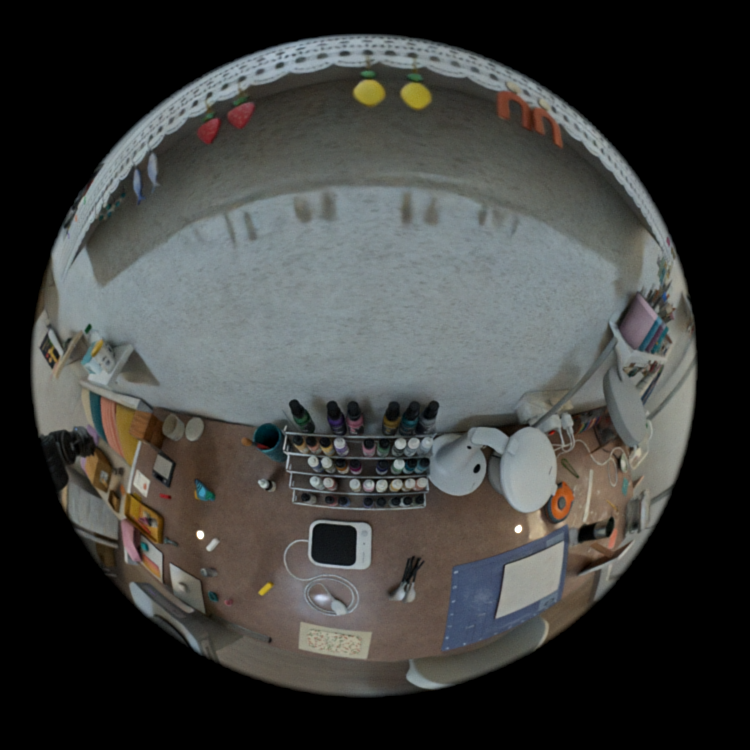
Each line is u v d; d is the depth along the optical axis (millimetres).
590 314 235
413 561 353
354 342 330
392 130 107
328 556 356
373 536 406
